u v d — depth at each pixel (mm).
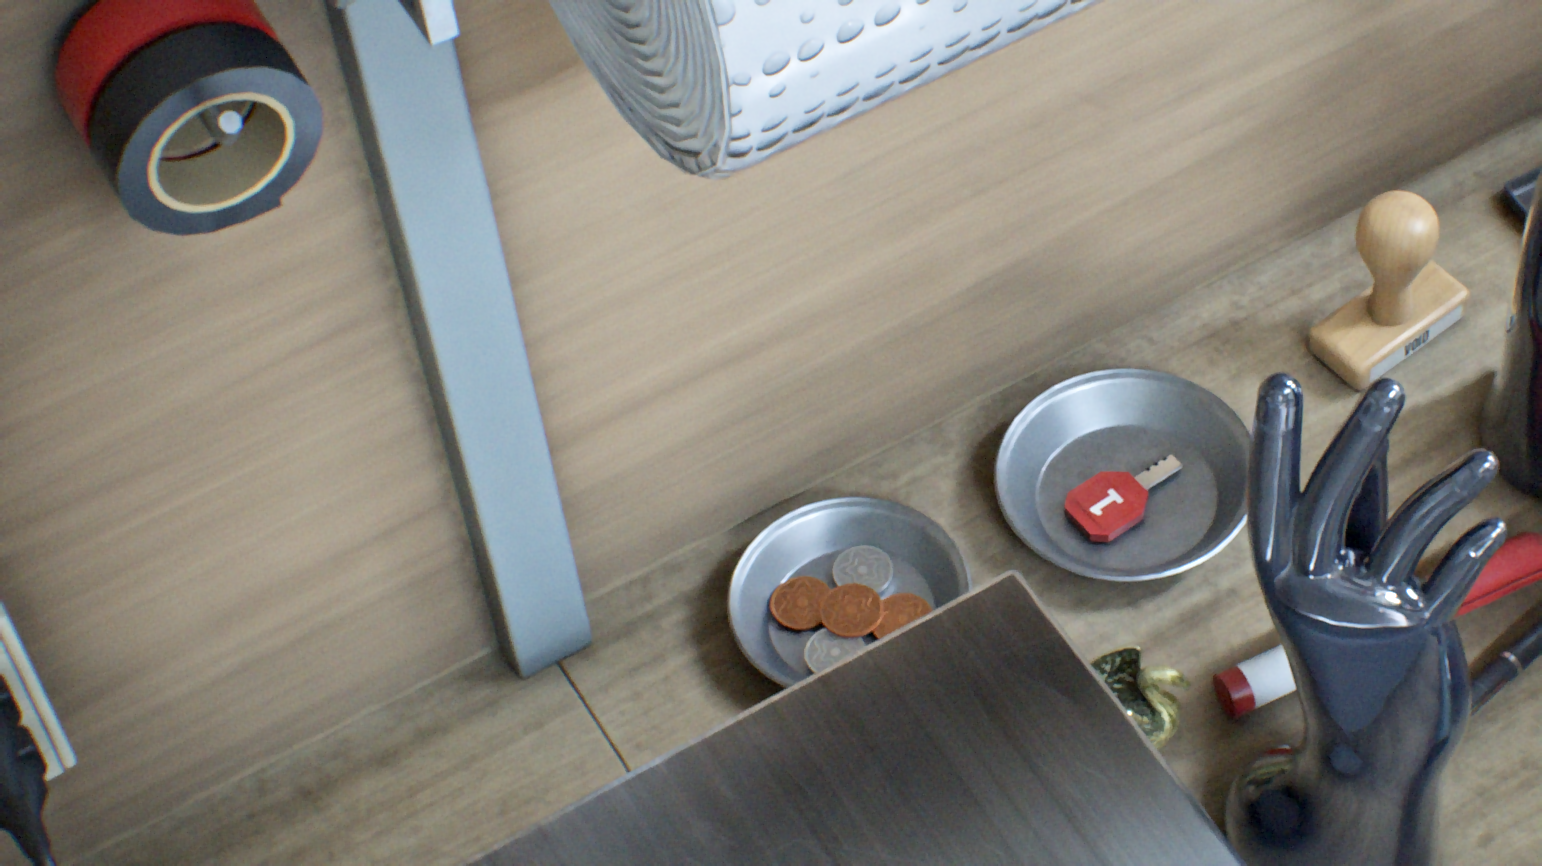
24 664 1011
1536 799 1142
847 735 1033
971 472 1237
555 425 1122
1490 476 942
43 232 933
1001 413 1254
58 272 947
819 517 1208
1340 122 1267
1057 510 1221
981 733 1033
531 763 1159
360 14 920
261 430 1040
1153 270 1263
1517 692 1170
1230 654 1182
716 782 1023
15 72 889
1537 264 1123
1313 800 1077
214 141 910
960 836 1009
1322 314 1282
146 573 1055
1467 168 1329
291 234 989
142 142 862
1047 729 1033
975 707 1039
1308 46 1221
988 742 1031
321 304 1017
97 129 870
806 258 1137
